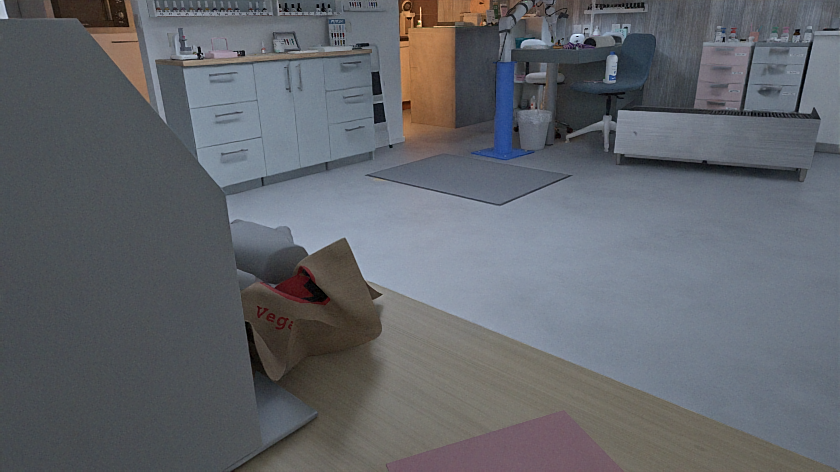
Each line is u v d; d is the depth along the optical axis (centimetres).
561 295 229.3
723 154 388.9
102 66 28.2
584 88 473.0
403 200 355.2
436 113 596.5
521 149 479.9
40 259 28.0
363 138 444.8
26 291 27.9
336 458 41.1
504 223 311.3
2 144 25.9
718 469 39.5
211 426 37.6
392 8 484.7
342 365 52.2
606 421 44.3
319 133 411.9
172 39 339.3
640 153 414.8
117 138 29.4
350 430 43.9
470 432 43.4
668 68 546.7
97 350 31.0
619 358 186.5
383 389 48.7
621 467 39.8
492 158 456.8
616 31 556.4
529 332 202.9
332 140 422.2
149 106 30.2
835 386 170.8
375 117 484.1
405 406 46.5
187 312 34.5
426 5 719.0
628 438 42.5
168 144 31.4
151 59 348.9
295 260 61.2
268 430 42.8
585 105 548.9
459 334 56.9
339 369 51.6
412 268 257.4
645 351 190.0
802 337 196.5
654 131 405.4
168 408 34.9
